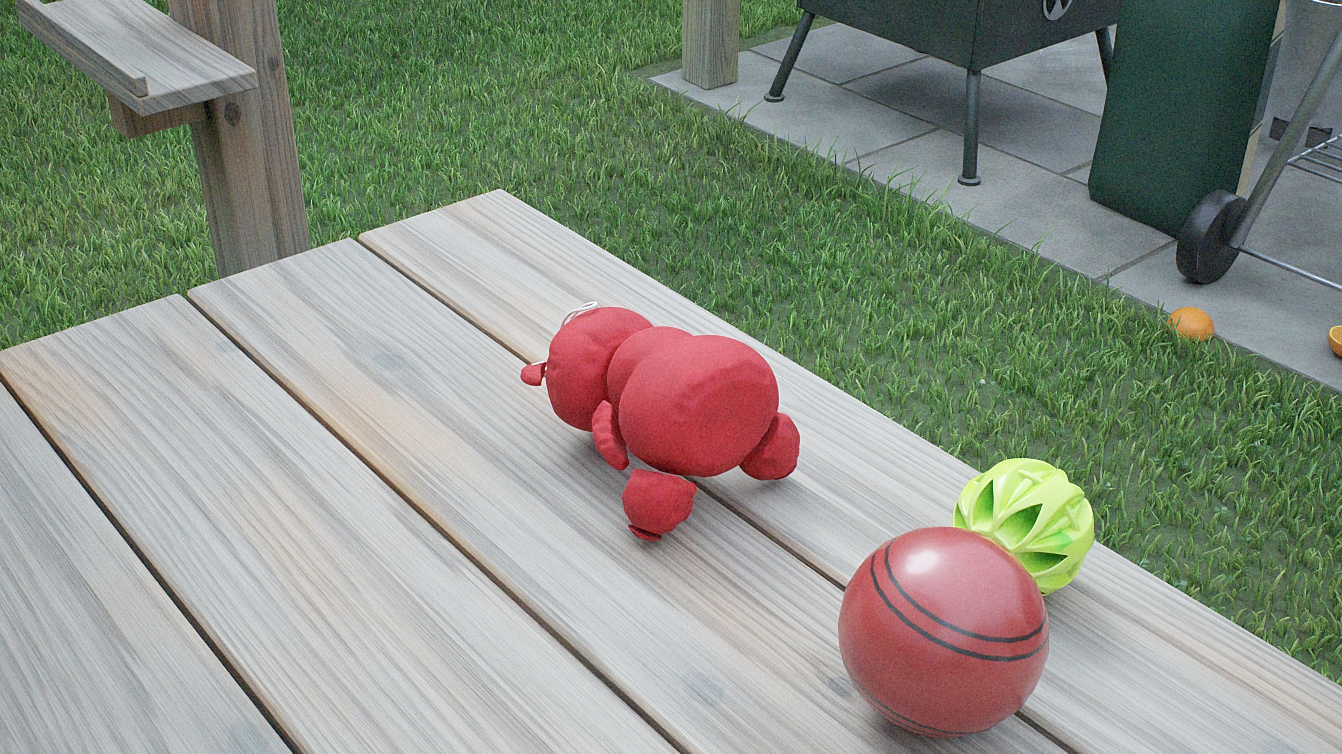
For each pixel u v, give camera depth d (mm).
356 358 979
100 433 901
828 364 2074
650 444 780
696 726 694
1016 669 639
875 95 3012
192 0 1461
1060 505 734
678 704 707
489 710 702
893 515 835
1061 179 2660
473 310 1035
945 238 2431
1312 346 2156
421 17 3391
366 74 3046
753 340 1002
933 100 2990
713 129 2815
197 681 717
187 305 1039
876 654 646
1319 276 2181
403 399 936
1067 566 737
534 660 732
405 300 1047
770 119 2897
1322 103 2701
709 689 715
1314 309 2252
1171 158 2390
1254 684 720
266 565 794
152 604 766
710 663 731
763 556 803
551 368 854
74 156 2707
